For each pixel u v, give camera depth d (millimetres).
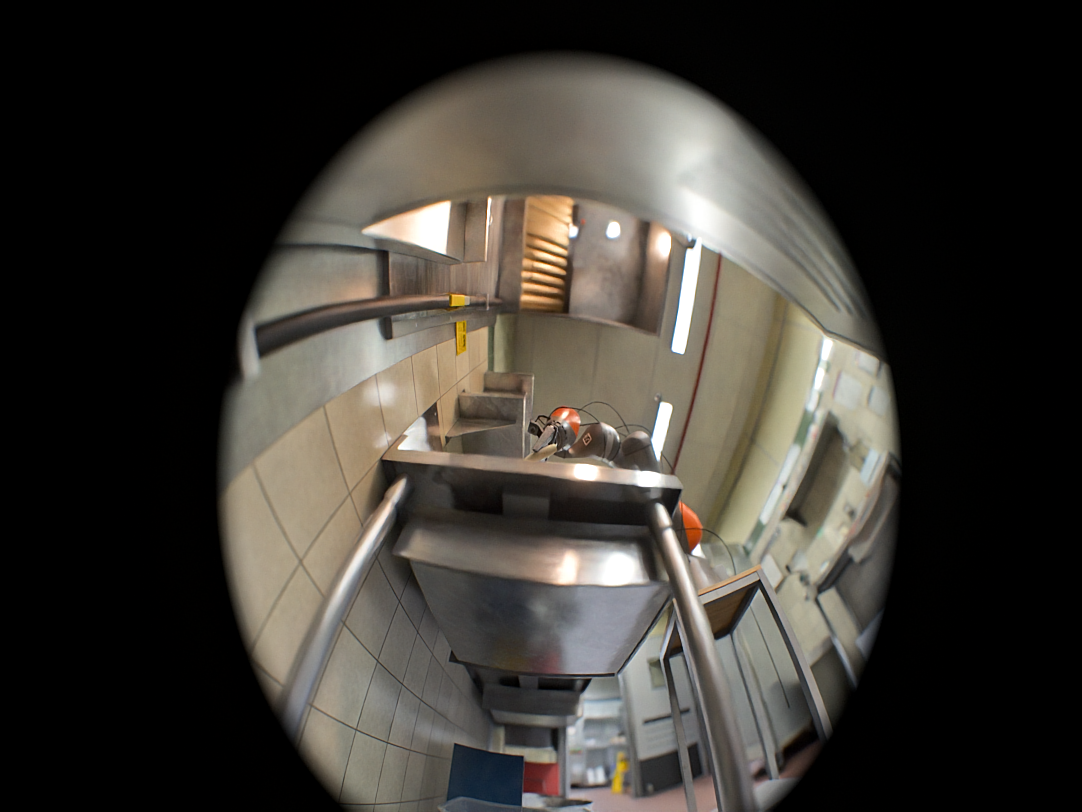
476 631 504
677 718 610
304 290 158
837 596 889
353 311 226
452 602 444
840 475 997
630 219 1332
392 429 461
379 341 365
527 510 487
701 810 717
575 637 505
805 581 932
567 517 540
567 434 827
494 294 1090
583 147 101
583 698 1103
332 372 255
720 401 2182
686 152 77
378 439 411
